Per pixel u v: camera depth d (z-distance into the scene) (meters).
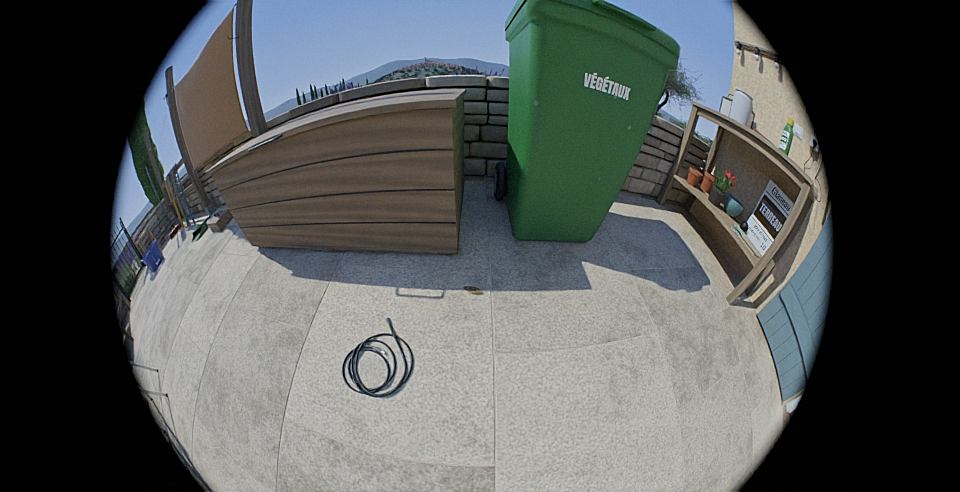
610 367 0.476
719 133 0.662
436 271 0.741
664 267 0.750
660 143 0.940
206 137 0.613
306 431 0.308
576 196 0.654
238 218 0.624
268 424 0.274
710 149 0.802
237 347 0.413
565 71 0.363
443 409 0.422
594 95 0.397
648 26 0.181
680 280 0.688
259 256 0.759
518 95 0.546
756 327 0.374
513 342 0.558
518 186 0.675
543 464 0.307
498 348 0.546
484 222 0.945
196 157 0.678
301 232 0.696
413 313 0.619
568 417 0.392
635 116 0.412
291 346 0.484
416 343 0.550
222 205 1.239
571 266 0.763
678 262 0.771
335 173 0.527
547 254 0.808
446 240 0.719
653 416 0.332
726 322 0.477
